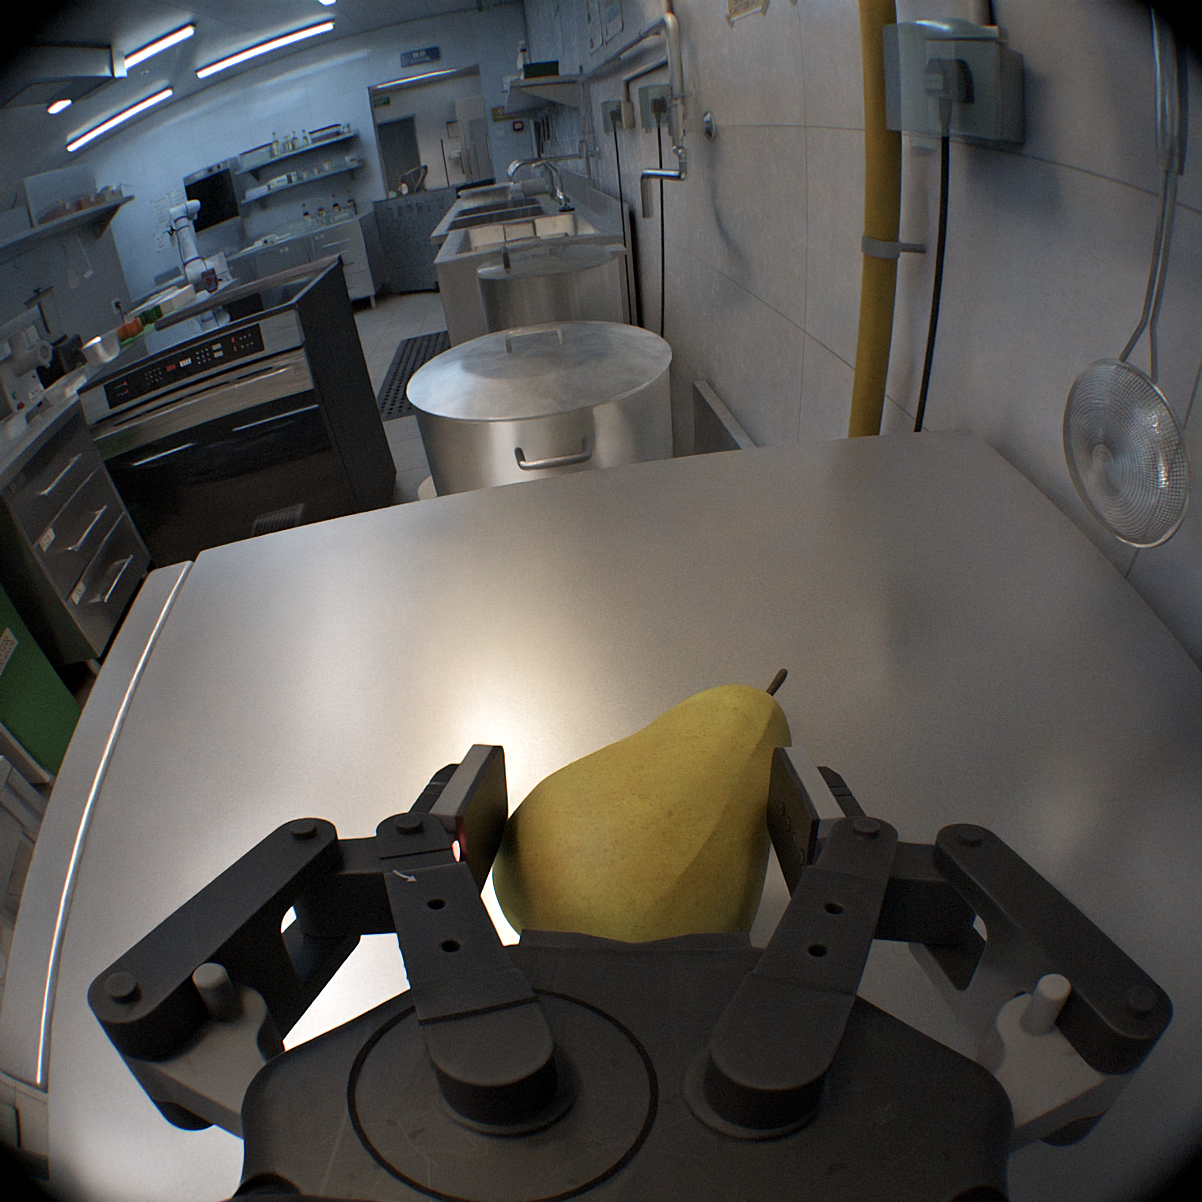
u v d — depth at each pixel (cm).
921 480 41.9
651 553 37.9
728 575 35.9
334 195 445.3
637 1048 5.6
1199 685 25.1
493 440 80.9
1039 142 28.5
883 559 35.8
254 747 29.2
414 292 506.6
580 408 78.5
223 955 6.5
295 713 30.8
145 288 454.1
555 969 7.0
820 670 30.0
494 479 85.3
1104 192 25.0
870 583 34.3
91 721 31.6
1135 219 23.5
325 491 168.3
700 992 6.5
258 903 7.5
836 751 26.5
